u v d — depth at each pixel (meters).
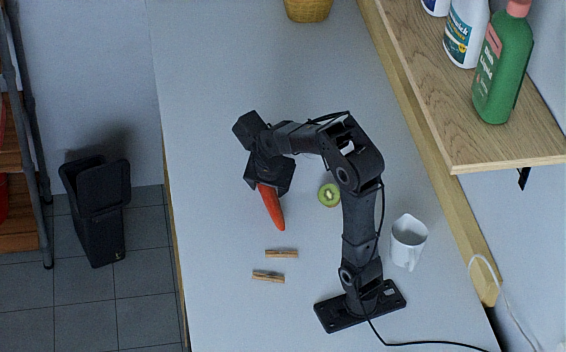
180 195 2.152
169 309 3.026
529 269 1.802
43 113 3.091
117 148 3.264
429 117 1.627
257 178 2.050
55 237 3.227
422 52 1.753
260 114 2.365
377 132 2.333
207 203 2.137
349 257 1.830
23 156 2.746
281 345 1.867
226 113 2.363
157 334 2.955
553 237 1.685
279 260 2.024
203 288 1.962
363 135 1.715
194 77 2.461
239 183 2.187
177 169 2.213
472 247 1.994
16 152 2.794
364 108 2.397
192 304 1.931
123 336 2.945
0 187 2.956
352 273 1.833
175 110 2.364
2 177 2.944
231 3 2.710
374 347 1.872
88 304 3.029
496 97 1.565
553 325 1.720
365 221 1.784
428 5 1.829
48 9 2.805
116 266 3.145
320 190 2.138
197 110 2.367
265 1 2.724
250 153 2.070
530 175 1.756
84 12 2.835
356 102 2.413
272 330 1.892
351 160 1.681
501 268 1.940
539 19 1.658
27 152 2.738
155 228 3.274
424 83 1.687
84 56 2.953
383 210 1.771
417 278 2.003
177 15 2.658
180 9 2.679
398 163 2.256
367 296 1.883
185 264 2.006
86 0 2.806
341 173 1.707
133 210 3.331
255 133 1.957
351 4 2.729
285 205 2.142
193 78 2.458
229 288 1.964
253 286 1.971
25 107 3.004
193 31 2.606
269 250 2.029
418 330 1.906
